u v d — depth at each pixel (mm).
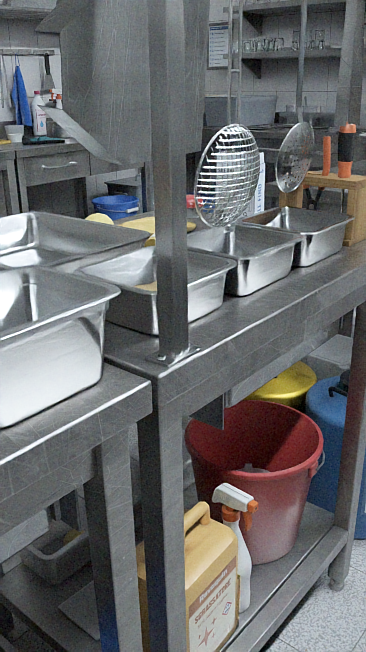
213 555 968
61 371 562
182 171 596
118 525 668
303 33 857
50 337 538
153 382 638
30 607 1161
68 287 630
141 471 737
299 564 1266
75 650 1069
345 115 1003
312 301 873
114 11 571
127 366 659
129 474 662
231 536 1009
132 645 751
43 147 2976
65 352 559
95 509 662
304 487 1206
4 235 1084
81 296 619
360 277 994
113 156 635
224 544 991
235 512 1077
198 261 828
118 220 1340
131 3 583
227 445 1403
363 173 1961
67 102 565
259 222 1069
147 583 810
